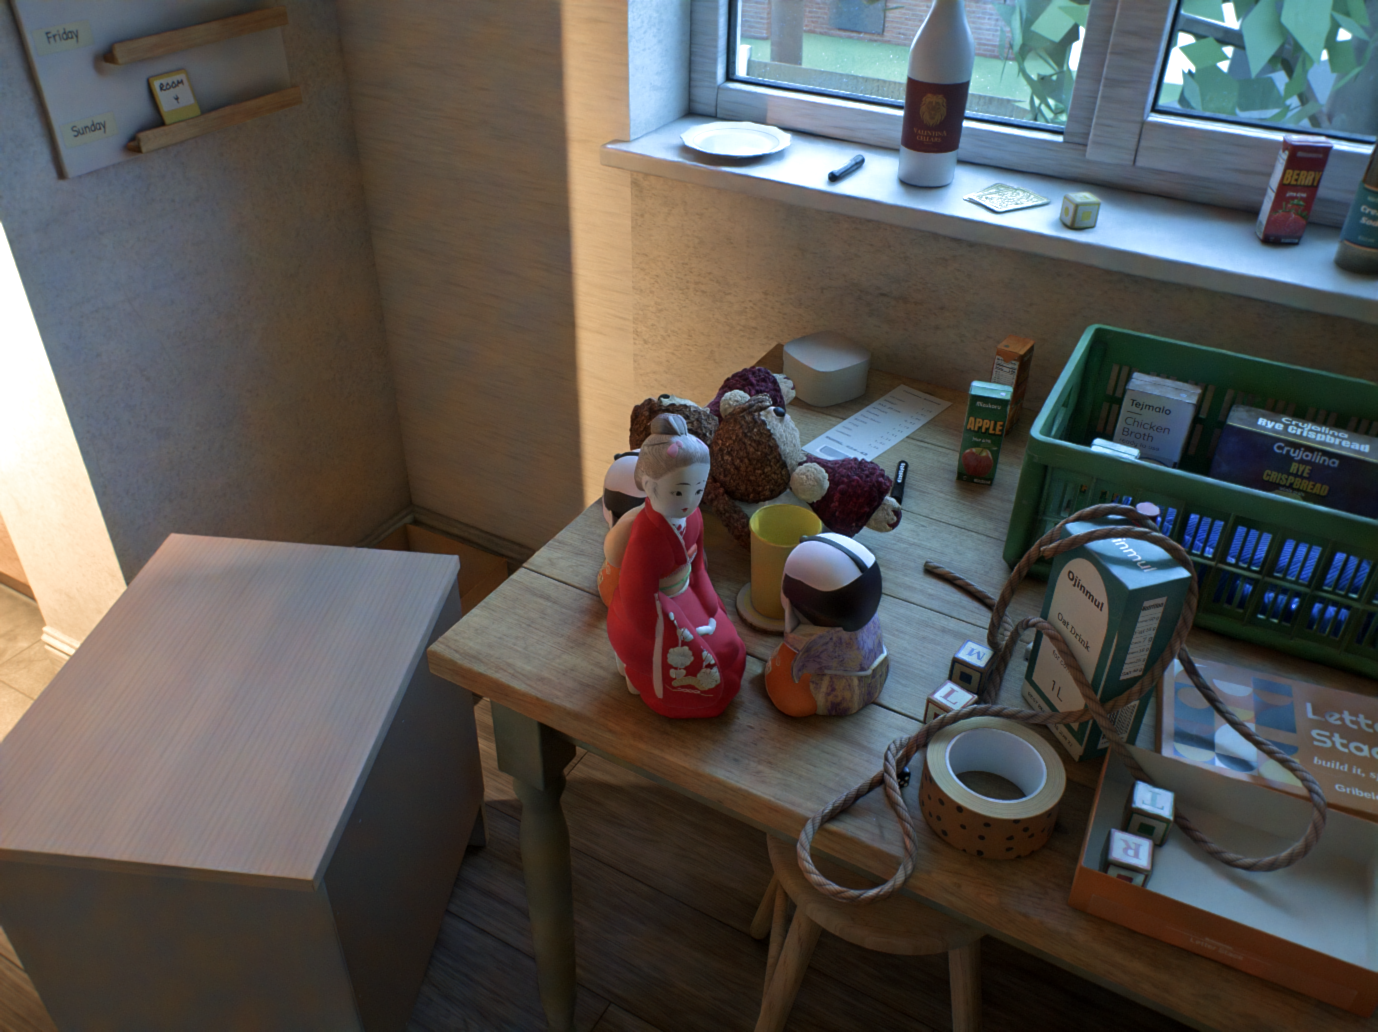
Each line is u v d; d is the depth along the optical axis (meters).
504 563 2.196
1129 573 0.903
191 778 1.205
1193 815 0.948
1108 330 1.326
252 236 1.799
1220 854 0.904
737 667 1.031
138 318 1.663
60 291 1.545
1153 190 1.490
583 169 1.723
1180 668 1.065
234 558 1.518
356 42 1.823
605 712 1.042
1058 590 0.979
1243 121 1.412
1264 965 0.820
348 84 1.876
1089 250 1.362
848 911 1.210
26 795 1.183
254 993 1.265
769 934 1.698
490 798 1.905
